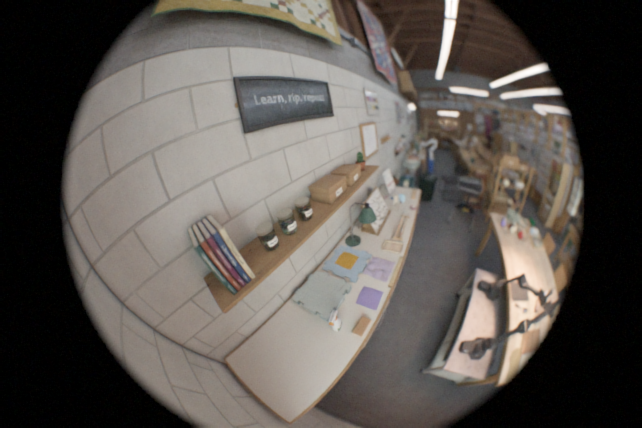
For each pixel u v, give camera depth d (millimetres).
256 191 722
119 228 211
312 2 510
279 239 705
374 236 1419
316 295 941
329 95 1016
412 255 2046
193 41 258
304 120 896
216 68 409
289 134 827
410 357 832
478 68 3112
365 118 1604
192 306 447
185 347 341
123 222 228
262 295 802
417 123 8006
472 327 538
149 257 316
